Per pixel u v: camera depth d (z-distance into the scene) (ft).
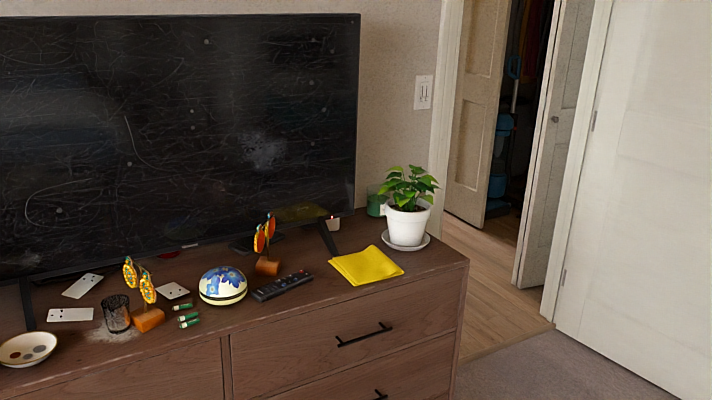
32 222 4.072
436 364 5.487
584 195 8.204
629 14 7.185
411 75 6.078
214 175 4.657
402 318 5.025
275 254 5.164
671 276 7.433
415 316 5.103
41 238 4.139
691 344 7.423
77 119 3.994
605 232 8.089
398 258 5.170
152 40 4.070
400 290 4.894
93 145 4.106
